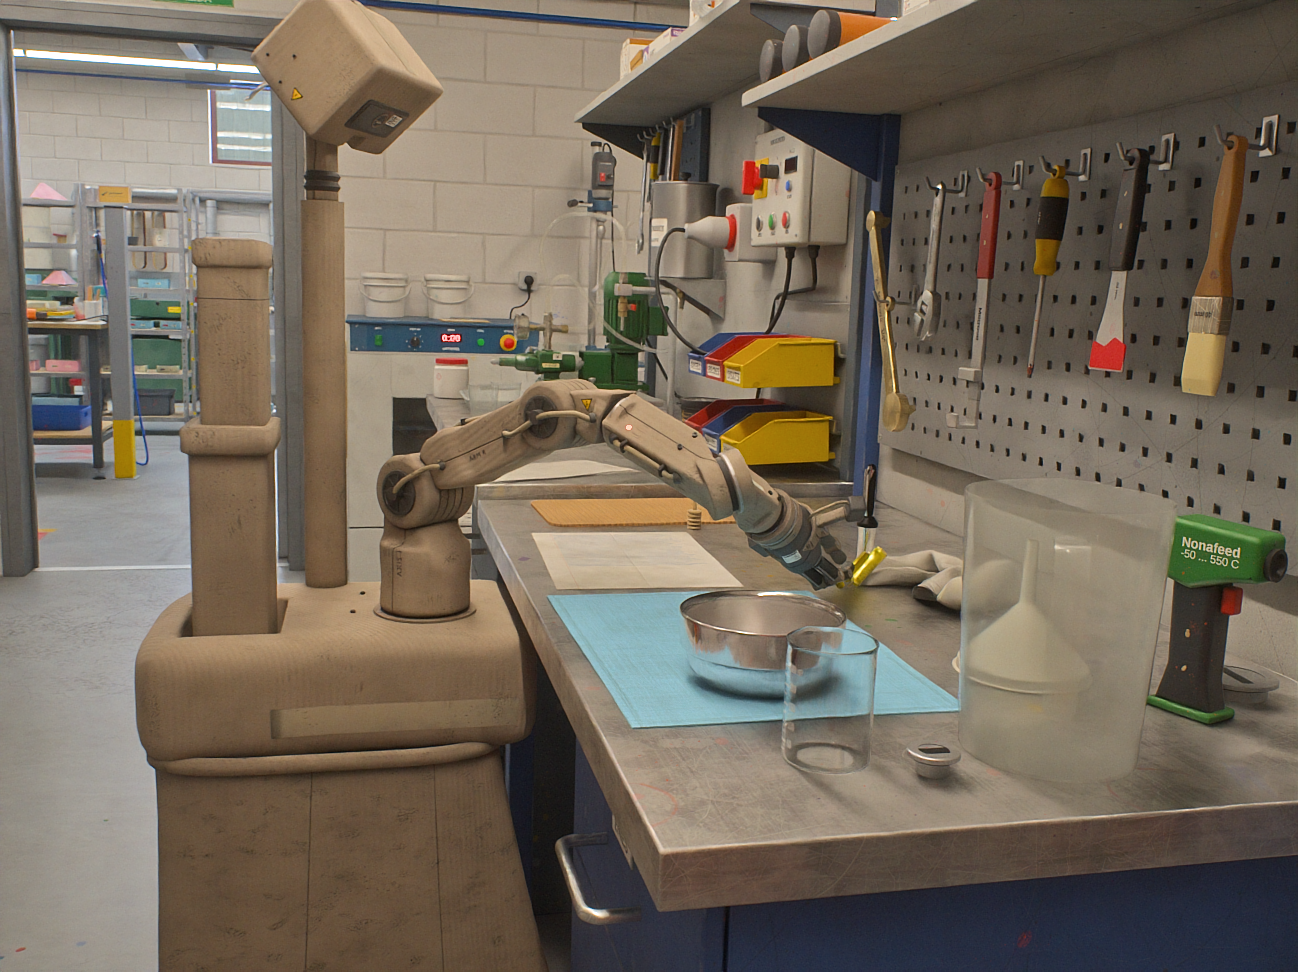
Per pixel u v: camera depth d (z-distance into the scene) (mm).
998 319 1507
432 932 1371
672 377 2578
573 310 5050
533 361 2963
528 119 4879
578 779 1173
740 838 723
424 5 4669
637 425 1201
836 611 1017
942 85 1563
